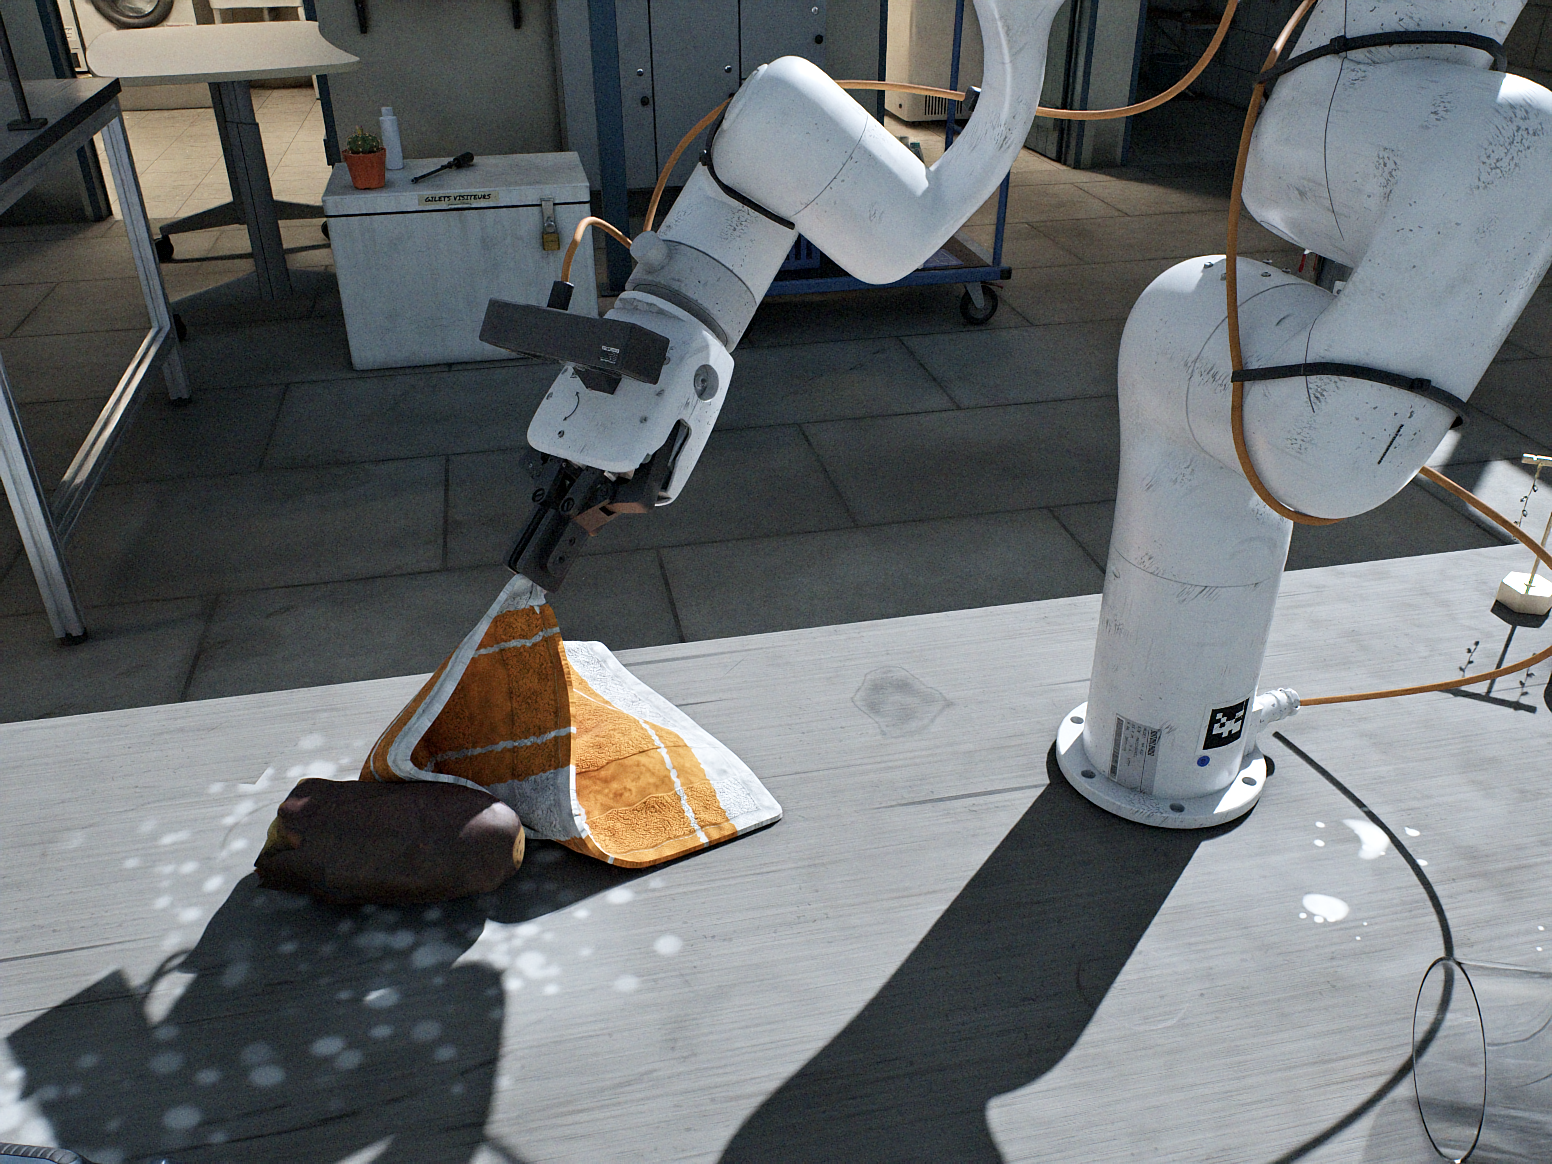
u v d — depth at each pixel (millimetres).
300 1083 593
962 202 706
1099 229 5020
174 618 2513
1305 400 556
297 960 659
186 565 2698
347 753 809
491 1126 573
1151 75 7803
